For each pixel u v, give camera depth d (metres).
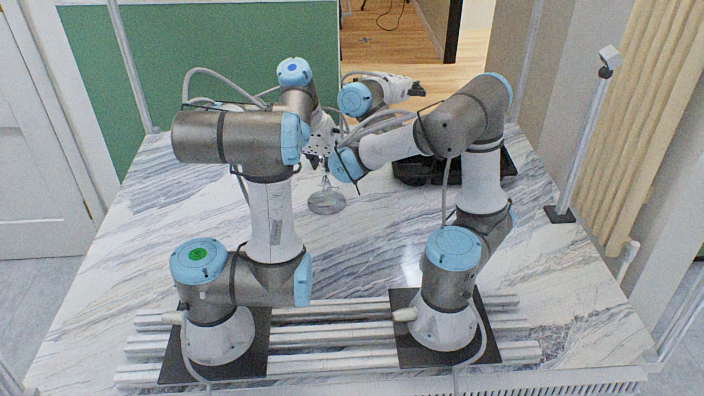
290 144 0.690
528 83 2.206
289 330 0.947
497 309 1.019
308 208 1.275
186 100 0.742
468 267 0.807
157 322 0.967
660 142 1.248
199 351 0.865
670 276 1.496
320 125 1.047
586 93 1.731
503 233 0.907
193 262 0.789
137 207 1.275
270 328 0.951
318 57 1.675
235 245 1.169
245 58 1.657
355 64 3.667
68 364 0.924
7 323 1.861
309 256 0.827
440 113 0.714
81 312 1.016
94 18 1.541
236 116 0.698
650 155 1.276
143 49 1.611
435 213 1.263
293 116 0.701
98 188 1.922
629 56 1.341
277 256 0.769
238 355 0.892
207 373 0.870
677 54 1.161
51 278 2.034
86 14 1.532
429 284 0.853
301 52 1.660
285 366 0.888
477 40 4.038
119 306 1.029
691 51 1.116
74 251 2.107
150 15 1.549
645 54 1.288
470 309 0.898
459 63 3.690
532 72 2.159
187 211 1.263
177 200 1.297
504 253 1.154
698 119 1.226
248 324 0.904
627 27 1.340
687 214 1.343
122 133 1.787
